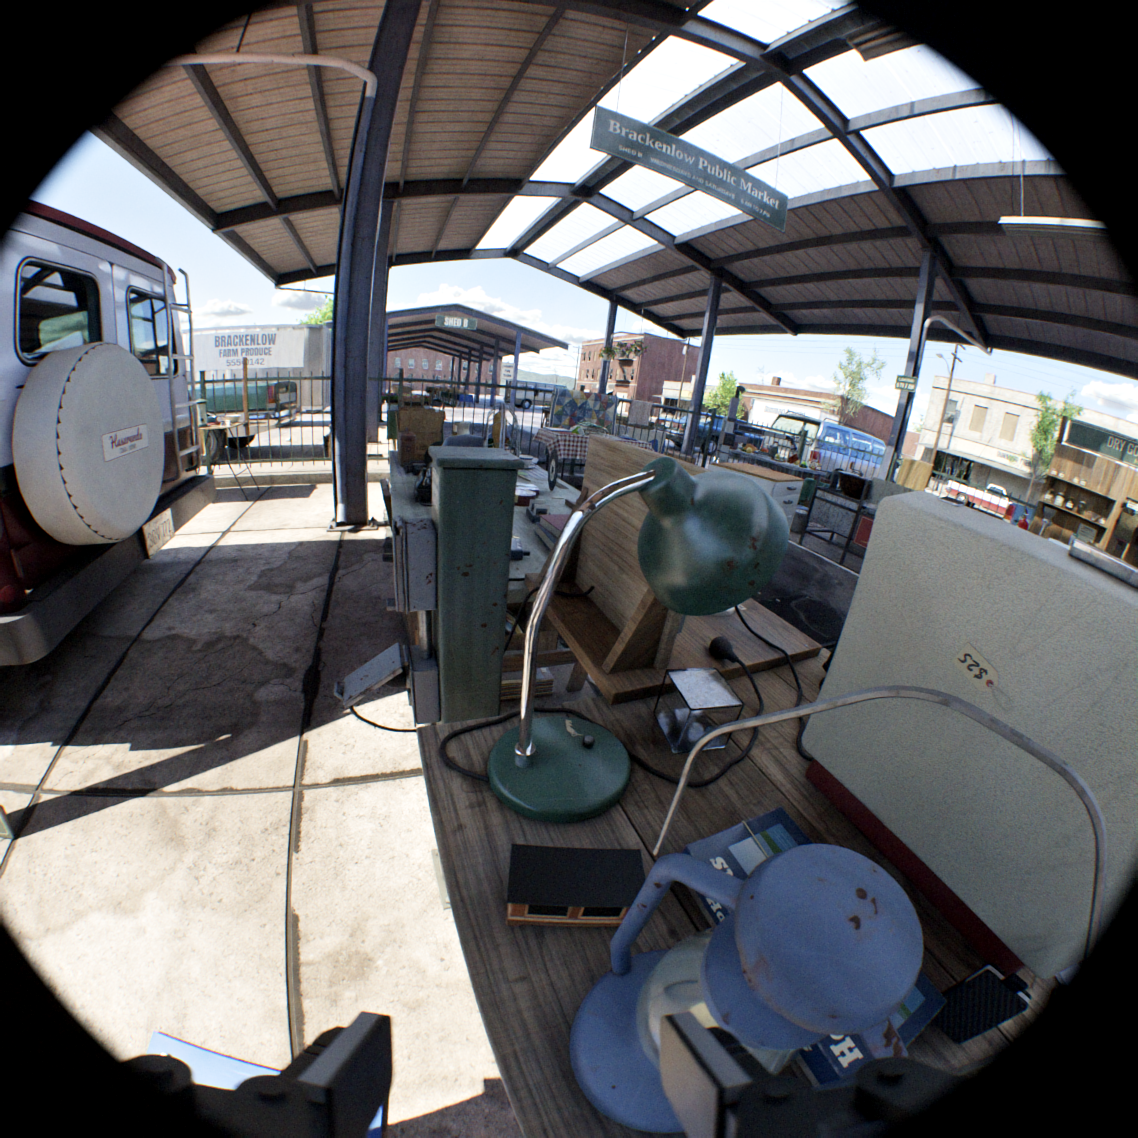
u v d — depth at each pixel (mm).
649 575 385
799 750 508
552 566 340
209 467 3959
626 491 332
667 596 380
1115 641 129
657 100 3690
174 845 832
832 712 358
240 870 841
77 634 1476
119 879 675
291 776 1163
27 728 926
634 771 470
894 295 6155
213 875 801
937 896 281
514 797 400
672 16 1989
